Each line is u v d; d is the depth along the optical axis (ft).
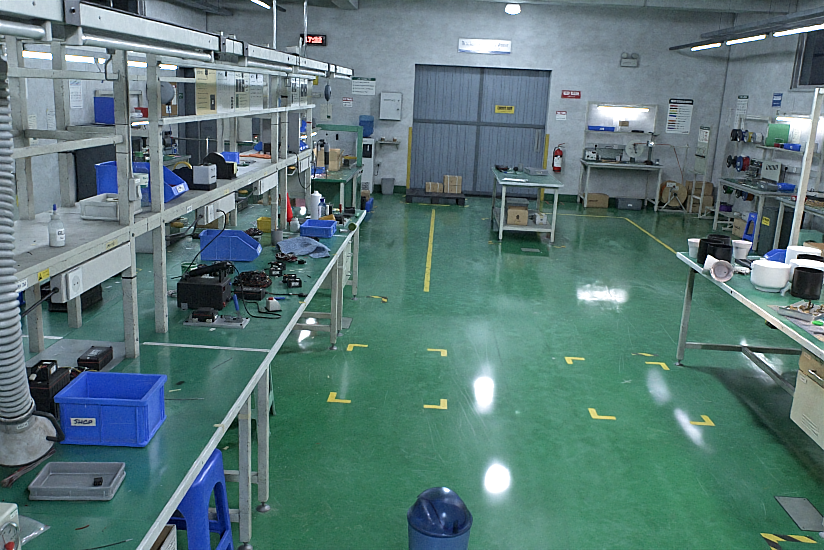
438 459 12.397
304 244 15.574
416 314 20.382
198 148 42.195
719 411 14.899
